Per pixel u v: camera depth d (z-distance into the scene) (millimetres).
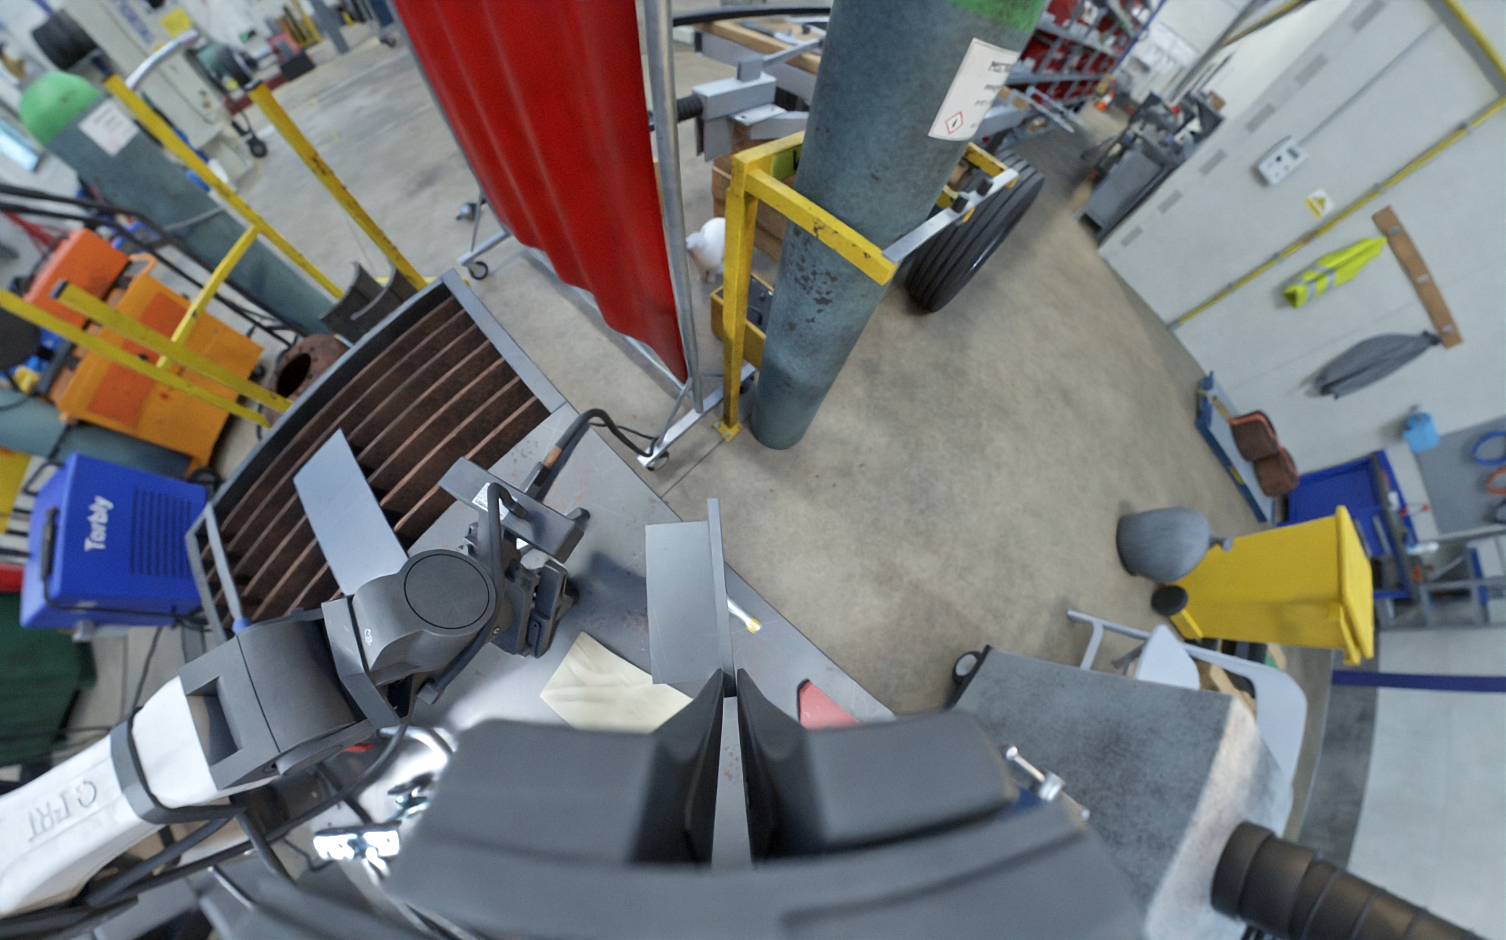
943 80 259
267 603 297
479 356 464
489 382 463
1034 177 1029
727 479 1331
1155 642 933
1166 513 1333
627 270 841
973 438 1558
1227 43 2648
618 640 385
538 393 453
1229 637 1193
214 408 848
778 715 79
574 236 797
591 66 343
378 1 2092
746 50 1033
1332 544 751
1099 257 2367
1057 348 1862
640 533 424
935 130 313
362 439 406
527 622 265
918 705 1193
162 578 499
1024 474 1551
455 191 1577
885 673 1213
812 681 404
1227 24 2766
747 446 1380
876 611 1273
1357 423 1346
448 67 552
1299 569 849
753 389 1454
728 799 350
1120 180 2022
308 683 106
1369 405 1221
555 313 1425
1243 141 1107
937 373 1631
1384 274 818
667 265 650
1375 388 1143
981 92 271
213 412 846
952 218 473
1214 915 253
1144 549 1364
